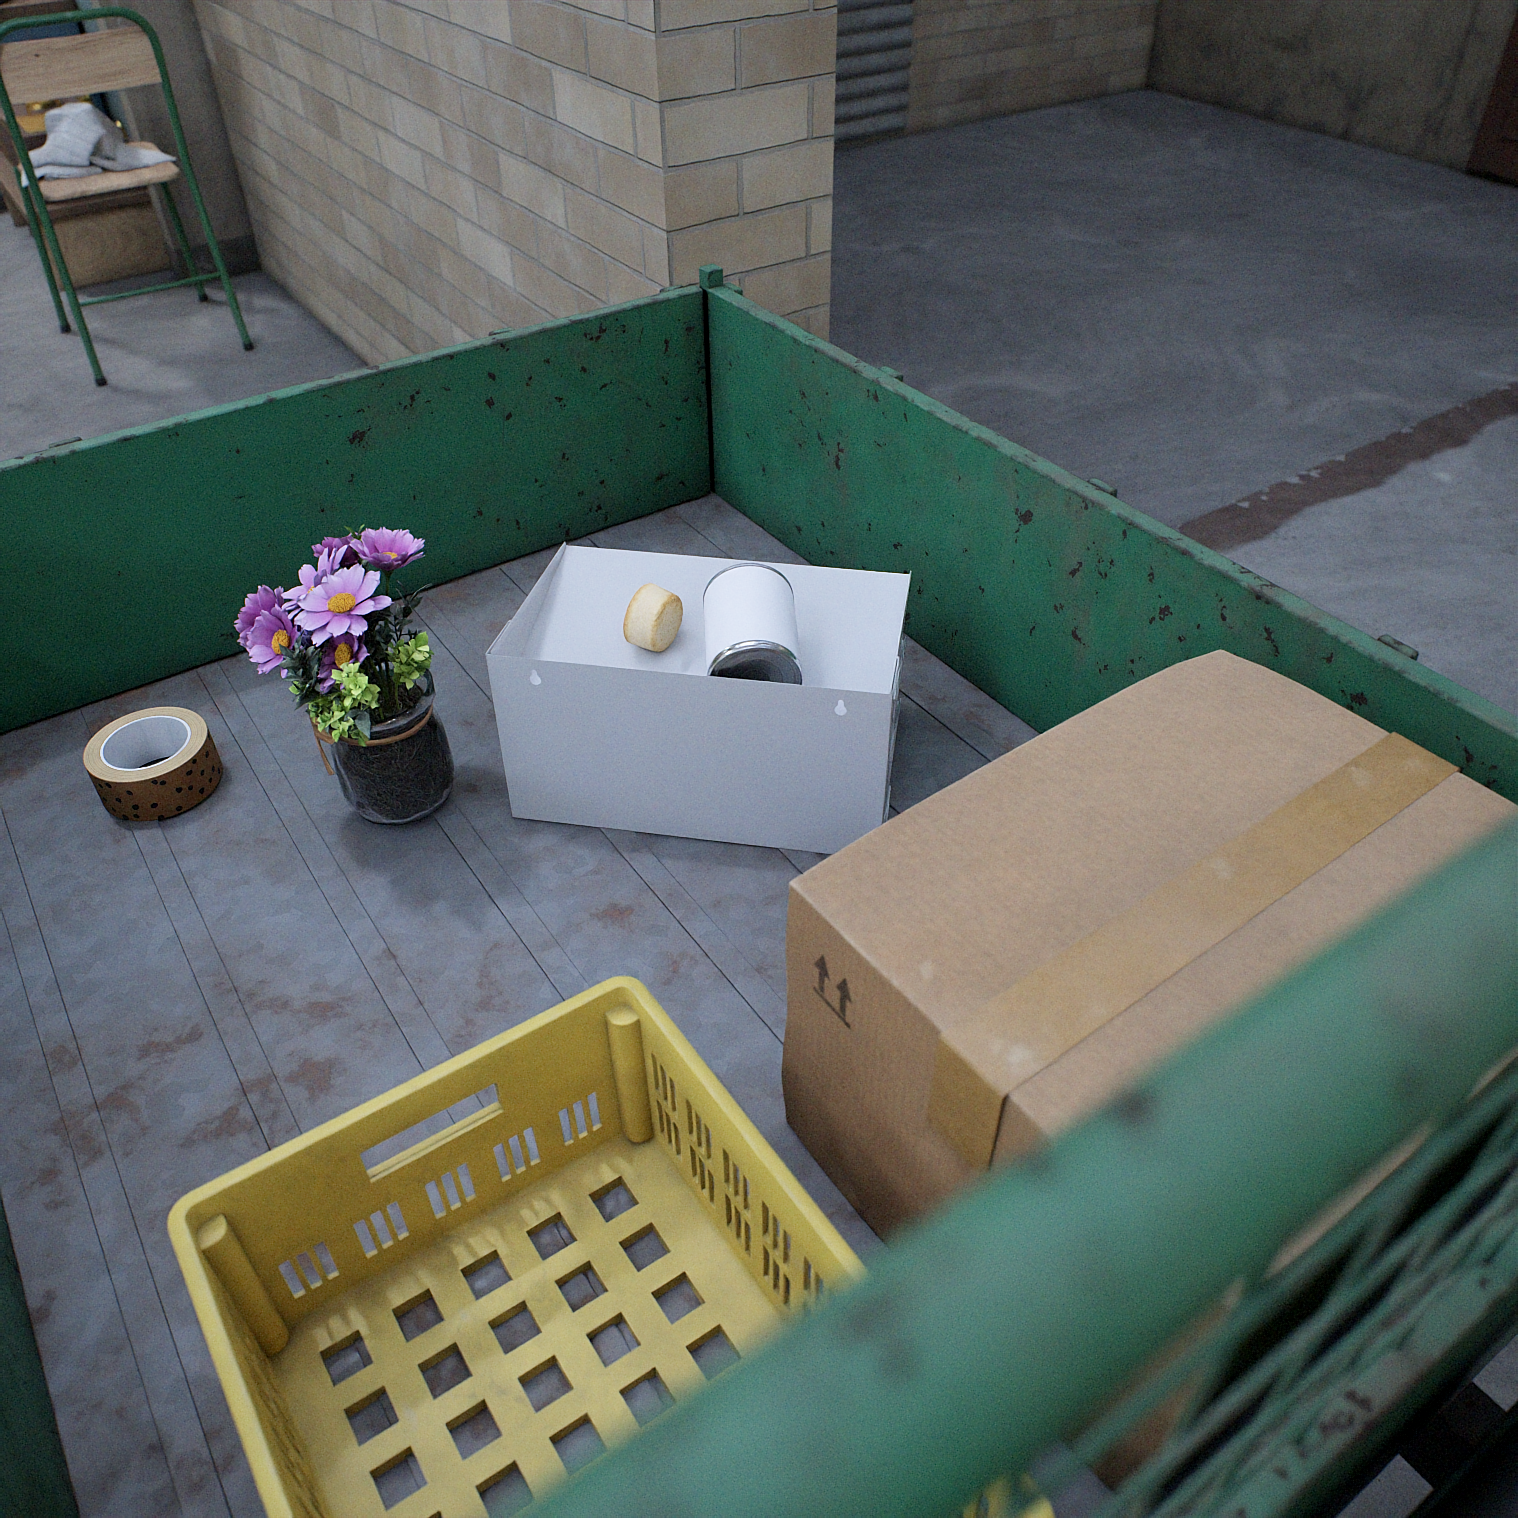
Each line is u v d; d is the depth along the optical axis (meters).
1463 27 4.419
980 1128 0.663
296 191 3.267
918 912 0.726
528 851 1.135
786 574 1.193
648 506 1.583
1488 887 0.174
